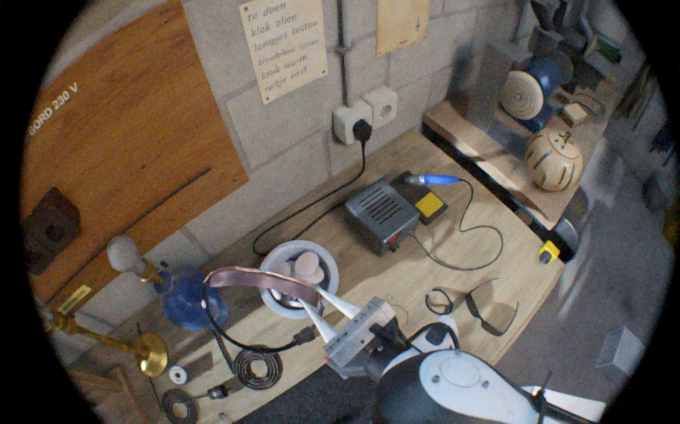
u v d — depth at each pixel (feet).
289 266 2.164
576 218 5.394
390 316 1.072
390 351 1.066
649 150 5.024
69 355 1.596
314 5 1.446
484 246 2.407
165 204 1.618
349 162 2.840
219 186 1.858
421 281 2.275
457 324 2.063
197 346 1.987
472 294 2.185
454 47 2.609
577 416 0.405
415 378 0.542
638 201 5.526
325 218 2.614
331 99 2.117
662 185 5.004
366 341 1.026
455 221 2.553
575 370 3.623
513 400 0.478
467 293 2.131
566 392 3.422
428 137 3.373
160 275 1.537
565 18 4.221
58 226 0.975
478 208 2.616
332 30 1.670
